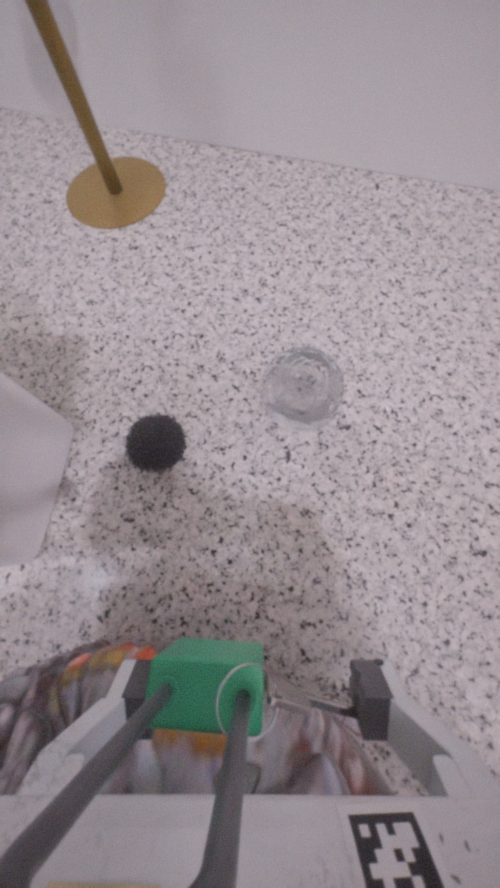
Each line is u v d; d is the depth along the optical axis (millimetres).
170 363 388
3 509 269
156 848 67
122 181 491
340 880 63
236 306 411
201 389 375
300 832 69
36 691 188
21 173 513
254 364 382
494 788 82
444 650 282
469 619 288
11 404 267
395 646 284
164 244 451
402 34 356
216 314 408
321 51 386
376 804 74
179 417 365
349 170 481
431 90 386
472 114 394
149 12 403
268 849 67
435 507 320
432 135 422
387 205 455
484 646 281
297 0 358
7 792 134
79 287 433
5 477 268
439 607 292
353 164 478
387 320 394
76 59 471
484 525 313
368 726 109
